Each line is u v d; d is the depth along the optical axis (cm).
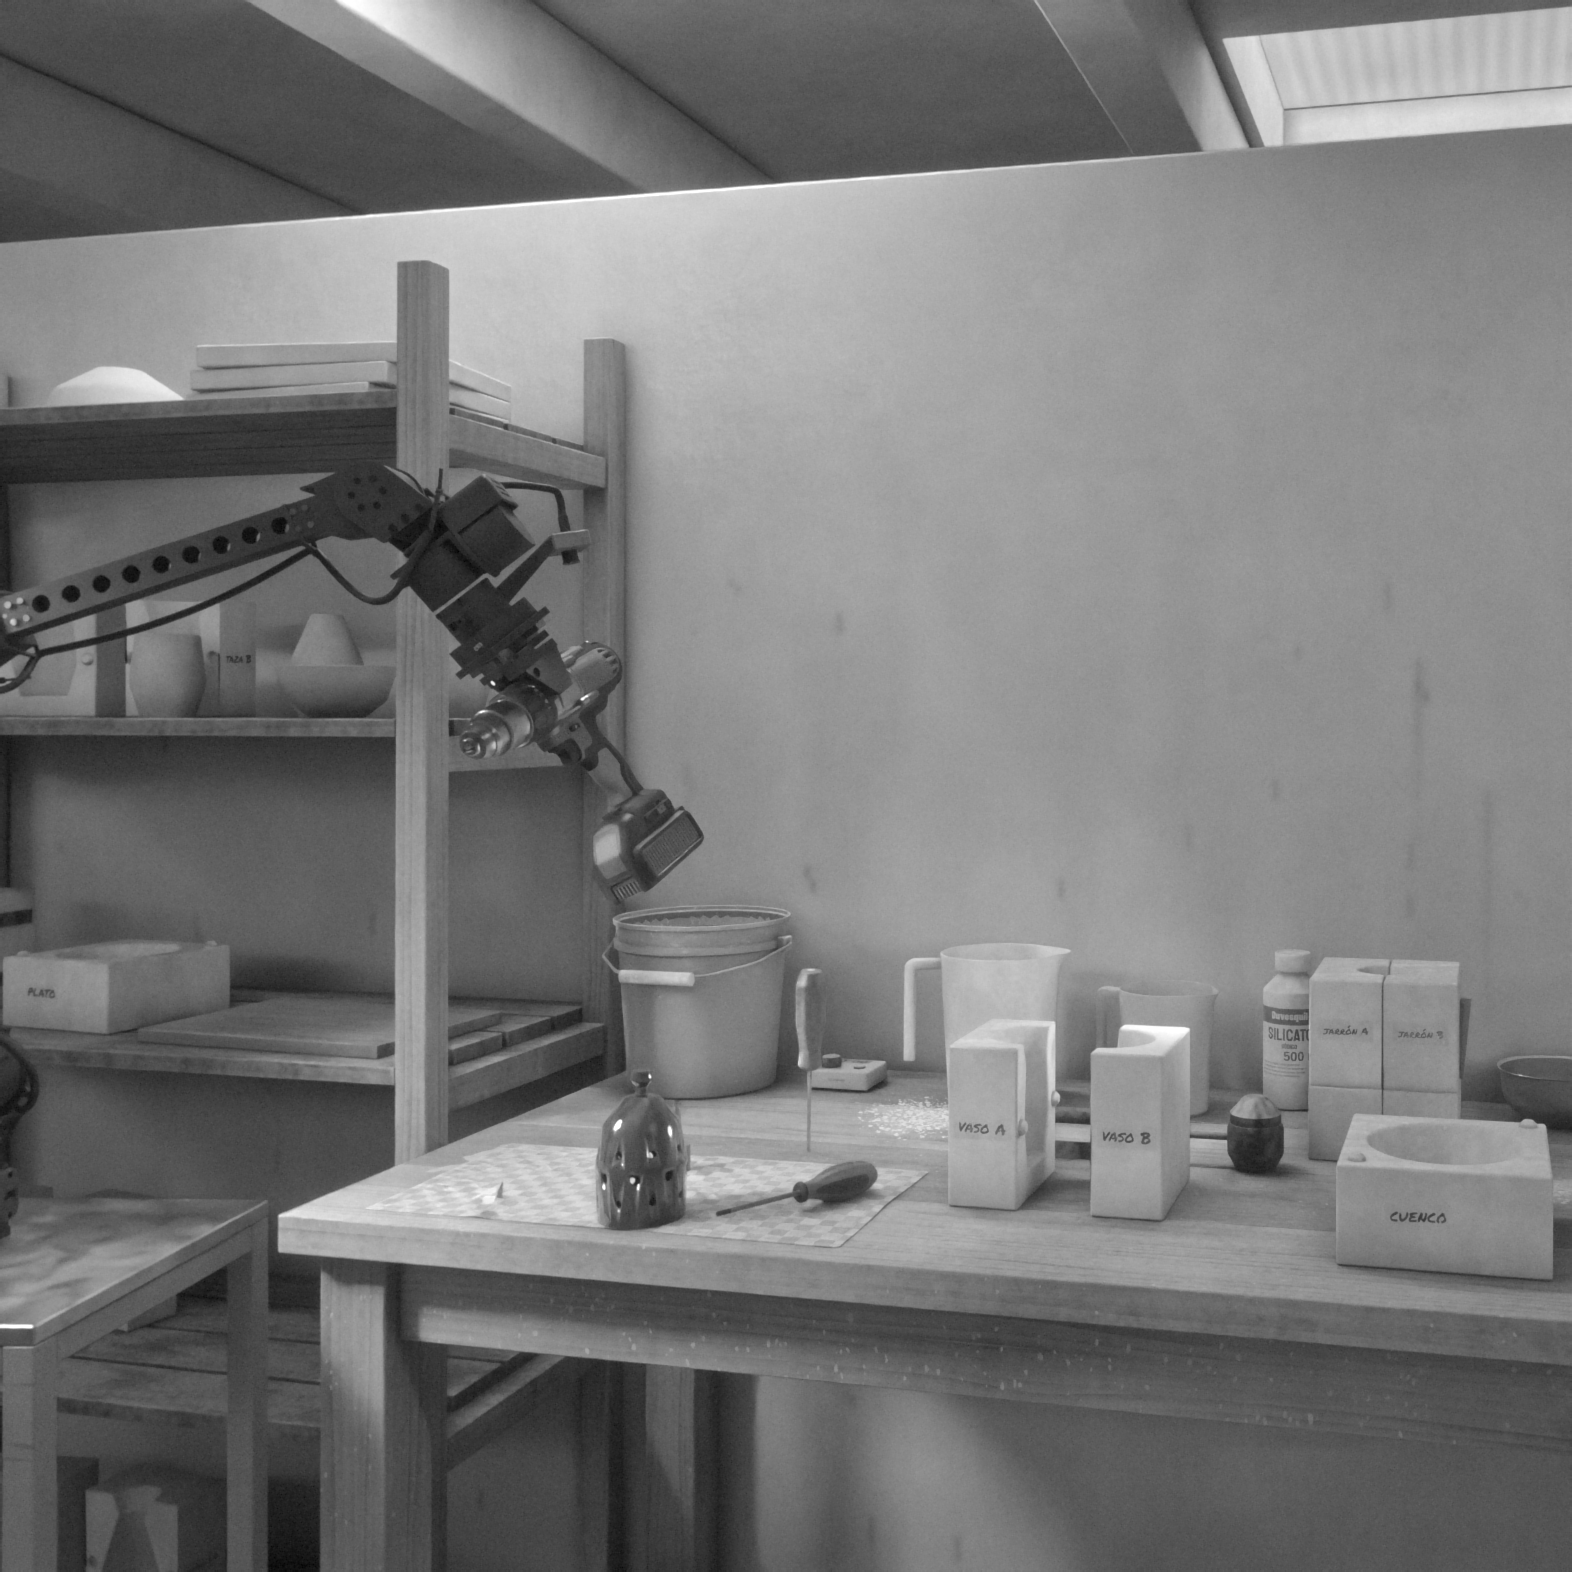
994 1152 150.0
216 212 350.9
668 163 322.7
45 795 238.6
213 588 232.2
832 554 211.1
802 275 212.1
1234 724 199.4
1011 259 205.8
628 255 217.7
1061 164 204.4
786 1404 212.4
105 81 313.6
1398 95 372.4
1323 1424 132.0
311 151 352.7
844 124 335.9
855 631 210.4
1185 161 200.8
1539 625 191.3
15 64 303.1
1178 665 200.9
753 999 195.1
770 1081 199.5
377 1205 150.8
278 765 229.7
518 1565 221.1
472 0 260.6
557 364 220.0
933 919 208.0
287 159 357.8
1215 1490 199.8
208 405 182.9
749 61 303.5
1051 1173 161.3
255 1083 230.5
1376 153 195.6
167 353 233.9
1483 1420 129.2
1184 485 200.8
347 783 227.2
